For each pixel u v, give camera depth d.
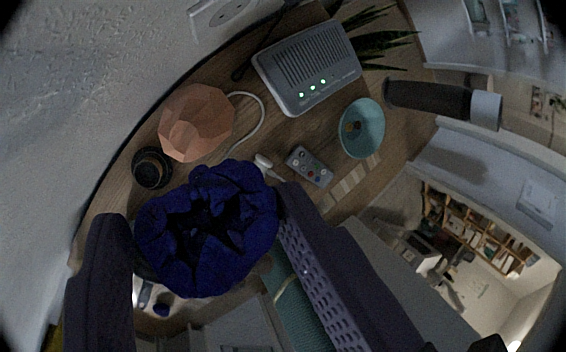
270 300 1.681
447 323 0.647
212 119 0.174
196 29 0.119
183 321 1.673
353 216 1.737
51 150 0.064
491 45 0.536
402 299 0.961
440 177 1.398
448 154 1.472
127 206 0.299
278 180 0.397
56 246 0.162
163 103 0.258
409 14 0.996
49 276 0.156
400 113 1.479
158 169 0.261
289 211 0.059
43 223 0.090
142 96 0.183
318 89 0.306
